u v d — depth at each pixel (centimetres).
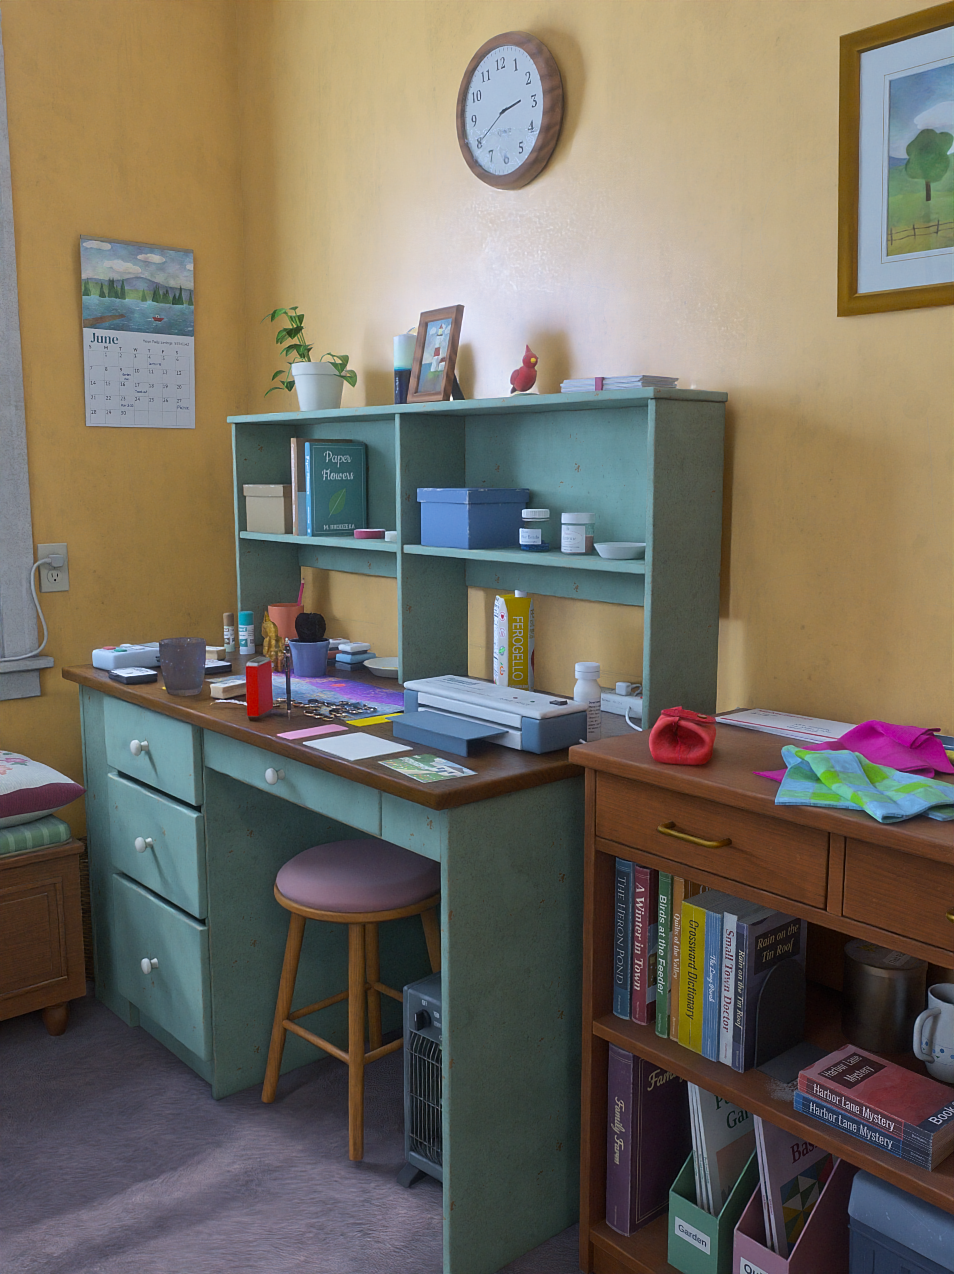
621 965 163.3
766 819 136.9
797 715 174.0
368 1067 228.0
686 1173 161.3
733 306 181.9
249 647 262.4
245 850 213.9
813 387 172.6
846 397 168.6
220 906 211.7
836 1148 134.2
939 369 157.6
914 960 155.1
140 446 279.5
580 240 205.0
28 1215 182.9
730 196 180.3
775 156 173.6
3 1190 189.2
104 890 247.9
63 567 269.8
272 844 217.7
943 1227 127.2
